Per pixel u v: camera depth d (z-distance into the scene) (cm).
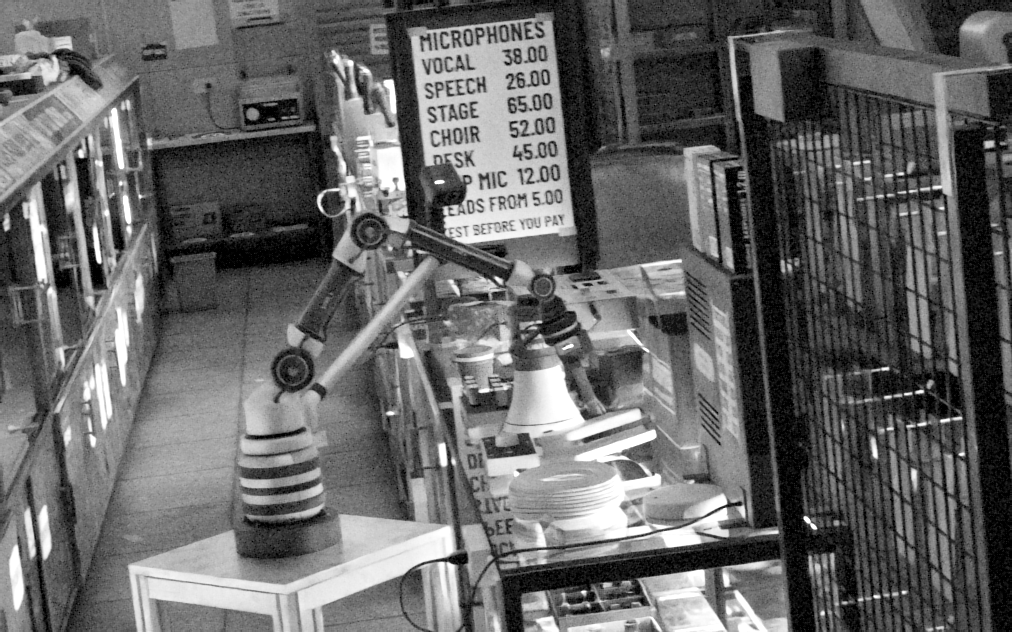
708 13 1583.2
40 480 688.4
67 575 726.2
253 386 1101.0
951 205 229.0
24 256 724.9
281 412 415.0
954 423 867.0
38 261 765.8
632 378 456.3
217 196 1576.8
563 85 590.2
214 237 1543.6
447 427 462.0
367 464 908.5
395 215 791.1
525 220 594.3
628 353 455.2
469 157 591.0
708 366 381.3
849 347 298.6
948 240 246.6
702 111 1562.9
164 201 1574.1
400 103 587.8
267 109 1518.5
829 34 1467.5
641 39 1555.9
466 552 375.7
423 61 586.9
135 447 990.5
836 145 981.5
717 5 1547.1
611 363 453.7
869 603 660.2
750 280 352.7
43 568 672.1
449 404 480.4
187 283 1356.0
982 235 228.0
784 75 296.6
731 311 354.2
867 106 274.5
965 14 1437.1
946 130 226.4
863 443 330.1
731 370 360.2
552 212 594.7
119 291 1019.9
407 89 584.7
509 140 591.4
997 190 228.1
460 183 442.6
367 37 1521.7
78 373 806.4
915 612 647.3
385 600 717.7
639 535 361.1
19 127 821.5
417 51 586.5
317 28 1513.5
